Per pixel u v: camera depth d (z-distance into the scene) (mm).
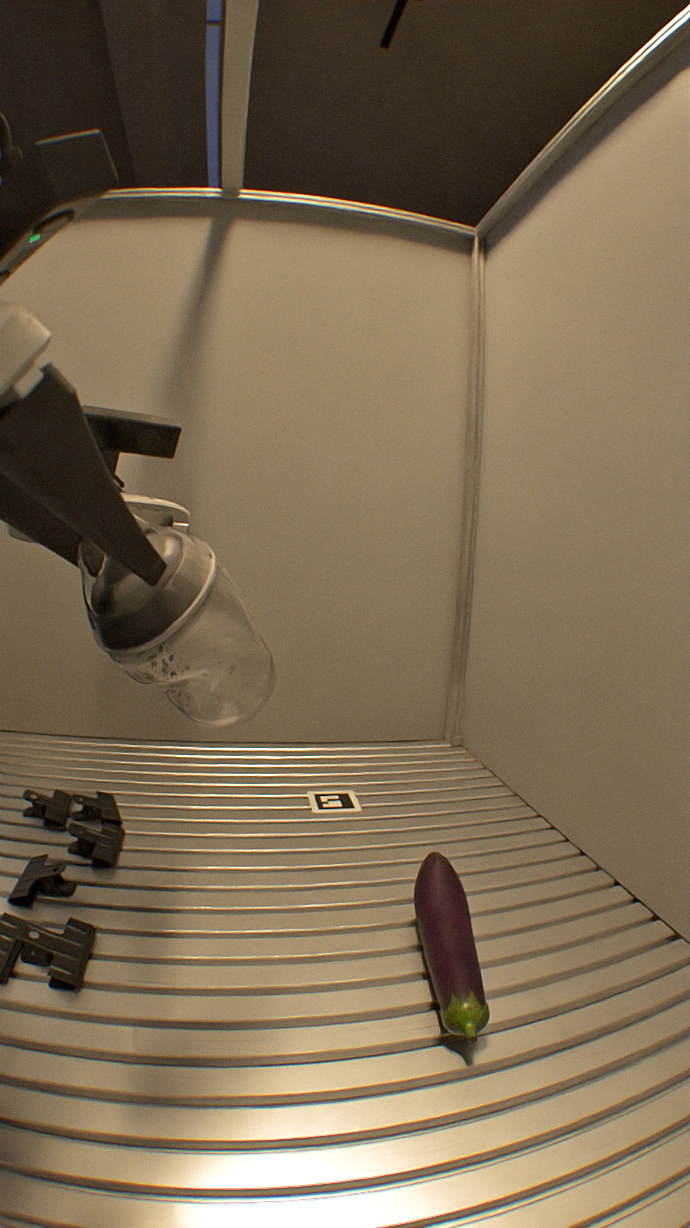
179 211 722
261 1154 189
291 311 802
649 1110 207
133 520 200
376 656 917
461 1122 229
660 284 432
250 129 2018
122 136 1899
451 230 825
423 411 879
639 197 430
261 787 720
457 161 2293
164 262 734
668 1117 197
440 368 876
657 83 335
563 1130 209
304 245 786
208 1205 146
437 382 878
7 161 115
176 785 691
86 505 171
